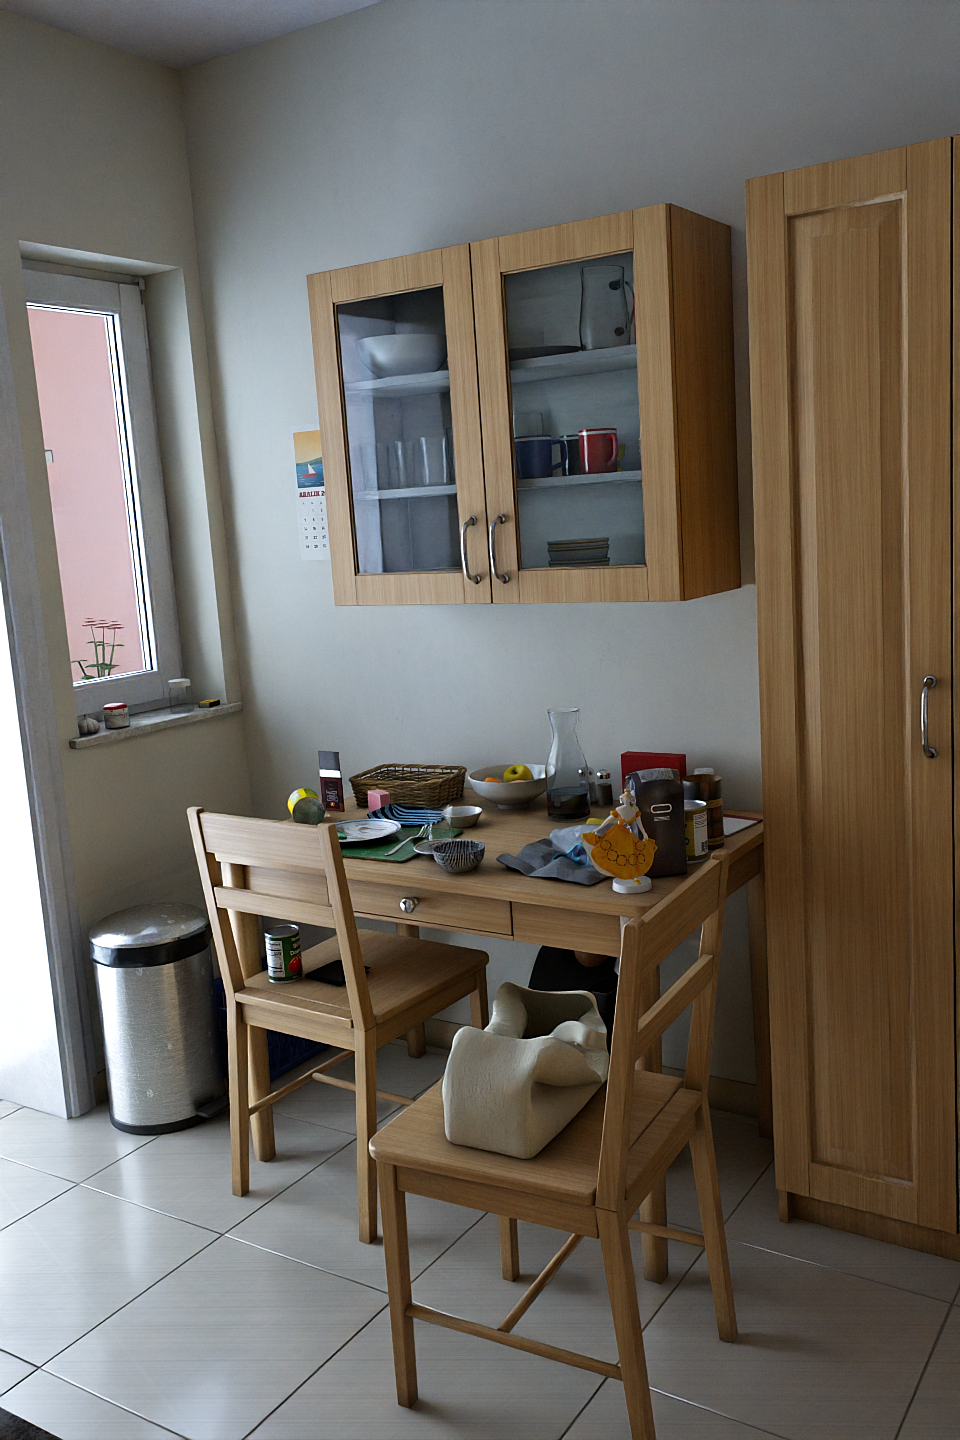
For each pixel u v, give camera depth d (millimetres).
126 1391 2187
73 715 3173
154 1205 2770
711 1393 2088
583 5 2758
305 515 3413
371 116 3095
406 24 3001
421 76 3002
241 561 3577
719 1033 3002
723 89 2625
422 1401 2113
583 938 2351
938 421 2116
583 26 2765
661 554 2523
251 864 2735
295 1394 2151
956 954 2251
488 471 2709
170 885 3463
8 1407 2170
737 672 2822
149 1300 2435
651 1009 1887
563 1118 2014
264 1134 2911
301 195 3249
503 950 3308
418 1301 2375
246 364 3444
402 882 2513
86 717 3233
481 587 2769
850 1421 2010
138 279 3482
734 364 2705
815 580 2276
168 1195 2807
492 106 2915
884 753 2260
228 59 3301
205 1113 3086
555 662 3074
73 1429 2106
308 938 3685
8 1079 3311
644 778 2363
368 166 3124
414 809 3018
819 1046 2429
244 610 3603
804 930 2402
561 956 2803
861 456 2194
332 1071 3372
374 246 3154
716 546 2658
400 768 3392
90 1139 3090
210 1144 3023
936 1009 2287
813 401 2223
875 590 2220
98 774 3244
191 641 3654
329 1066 3005
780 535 2294
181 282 3440
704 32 2627
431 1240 2567
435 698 3289
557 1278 2417
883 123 2470
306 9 3047
